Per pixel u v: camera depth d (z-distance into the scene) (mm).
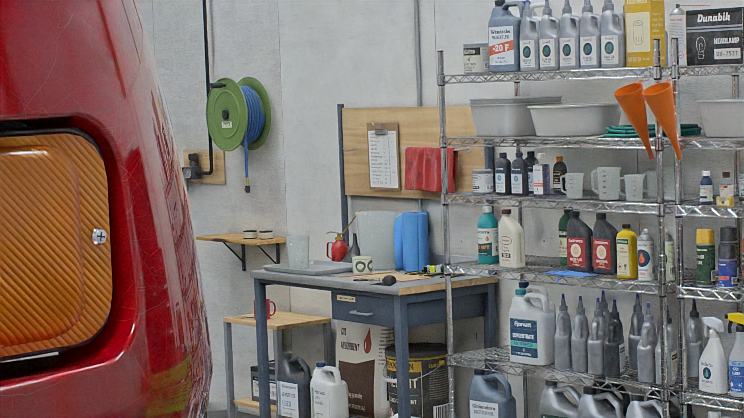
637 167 6907
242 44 9037
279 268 7937
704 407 6725
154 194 820
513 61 6808
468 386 7821
